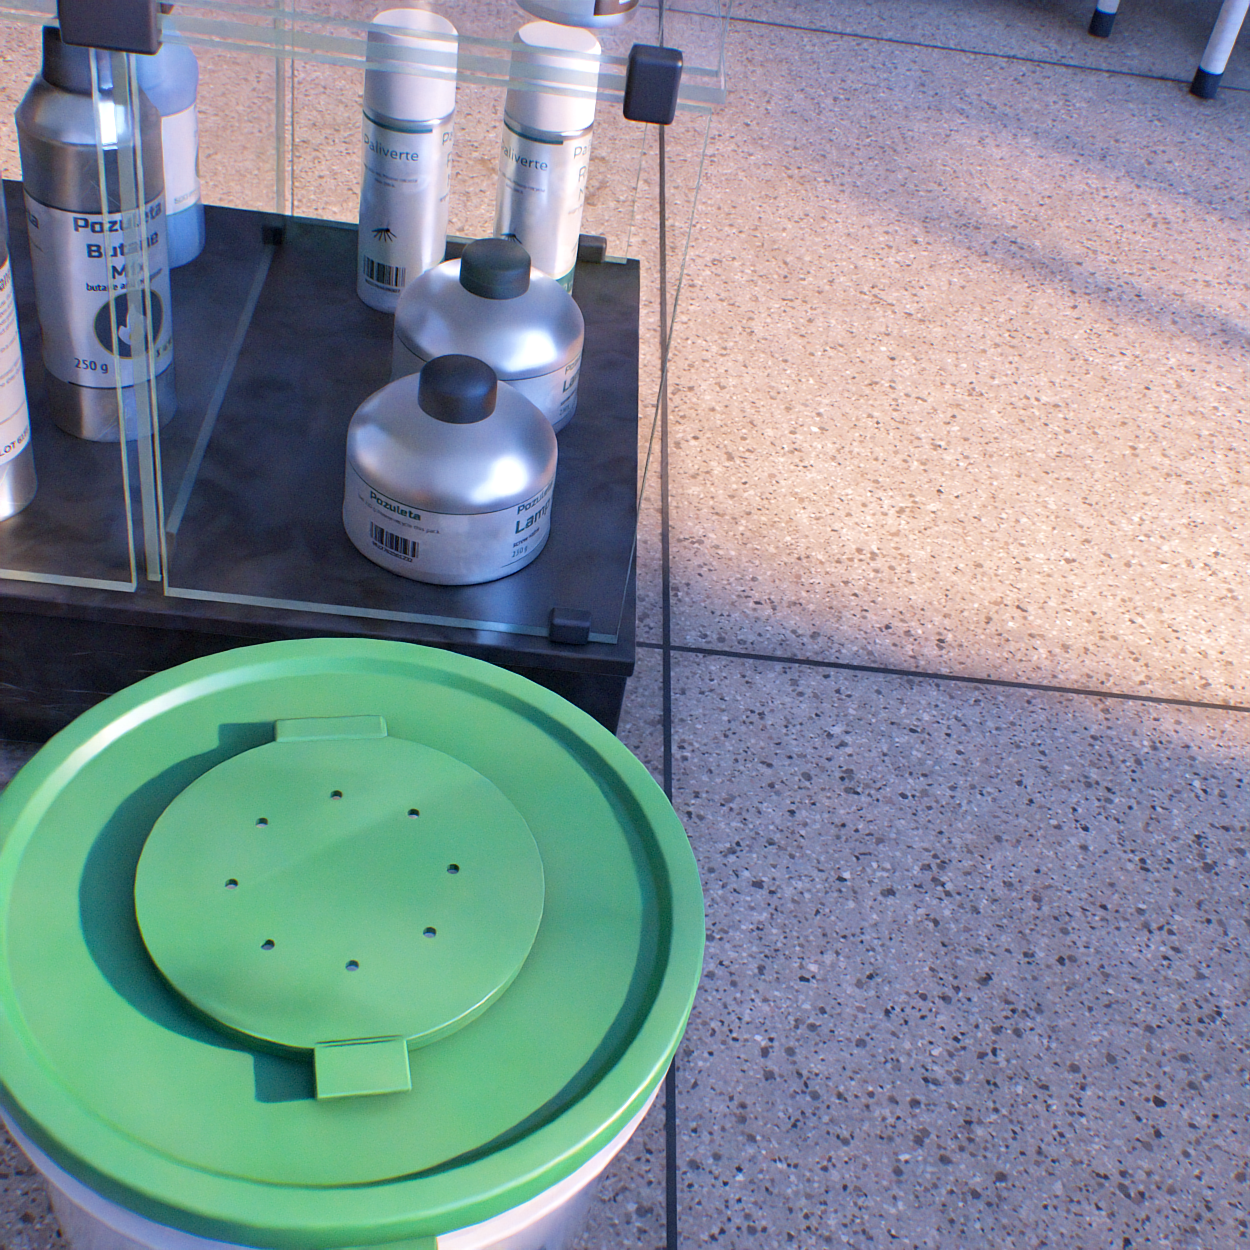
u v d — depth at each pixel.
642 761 0.928
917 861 0.900
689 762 0.932
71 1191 0.696
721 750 0.943
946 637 1.044
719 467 1.148
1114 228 1.510
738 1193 0.737
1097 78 1.774
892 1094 0.787
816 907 0.866
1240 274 1.475
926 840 0.912
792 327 1.302
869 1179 0.751
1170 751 0.993
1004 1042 0.818
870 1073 0.794
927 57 1.753
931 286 1.382
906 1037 0.812
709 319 1.293
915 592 1.074
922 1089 0.791
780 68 1.678
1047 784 0.958
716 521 1.102
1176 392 1.308
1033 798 0.948
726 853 0.885
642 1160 0.743
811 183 1.494
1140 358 1.340
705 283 1.334
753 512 1.114
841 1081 0.788
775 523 1.109
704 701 0.971
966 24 1.840
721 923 0.850
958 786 0.947
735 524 1.102
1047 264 1.439
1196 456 1.242
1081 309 1.387
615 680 0.825
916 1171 0.758
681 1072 0.780
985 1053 0.812
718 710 0.967
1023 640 1.053
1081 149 1.630
